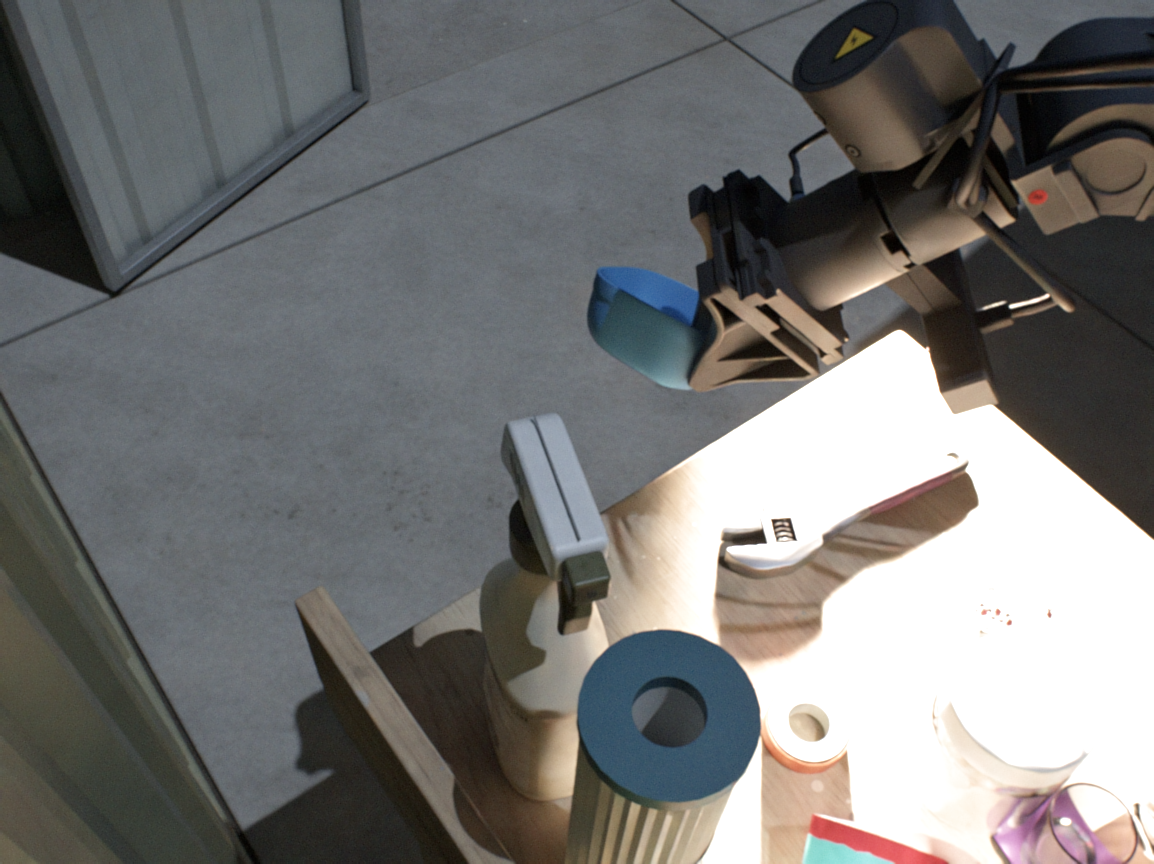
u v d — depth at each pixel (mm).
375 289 2083
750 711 404
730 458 789
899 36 449
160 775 846
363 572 1709
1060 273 2180
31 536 595
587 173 2313
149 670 1606
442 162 2320
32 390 1906
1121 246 2238
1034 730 561
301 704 1572
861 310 2096
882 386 836
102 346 1973
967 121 457
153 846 633
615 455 1864
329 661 587
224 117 2103
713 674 413
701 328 635
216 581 1689
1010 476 787
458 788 534
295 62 2200
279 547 1730
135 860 587
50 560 644
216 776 1502
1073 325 2093
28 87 1691
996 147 498
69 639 669
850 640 703
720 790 385
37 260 2102
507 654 531
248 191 2243
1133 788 646
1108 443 1918
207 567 1703
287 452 1844
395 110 2425
